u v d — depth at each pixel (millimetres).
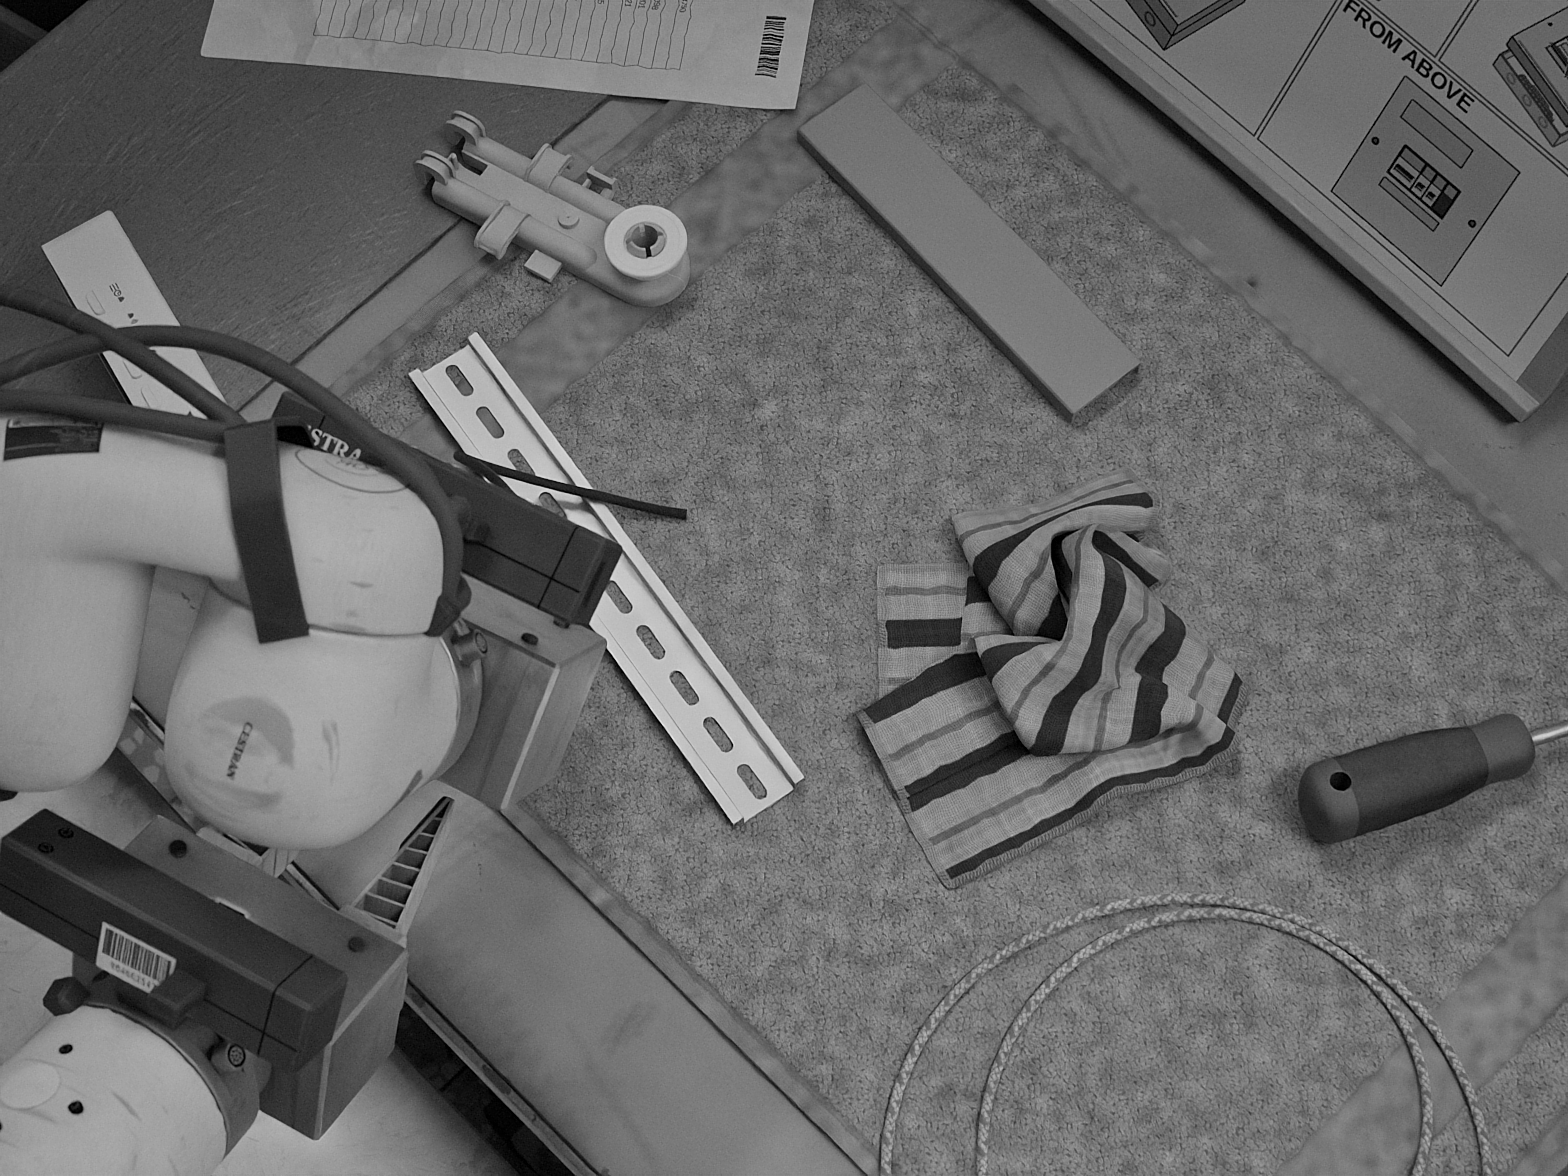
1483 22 1082
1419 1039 1116
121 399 1177
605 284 1177
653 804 1137
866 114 1189
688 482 1165
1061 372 1163
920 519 1161
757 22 1211
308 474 833
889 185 1182
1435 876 1129
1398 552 1158
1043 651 1095
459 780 963
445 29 1212
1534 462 1170
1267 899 1127
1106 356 1164
